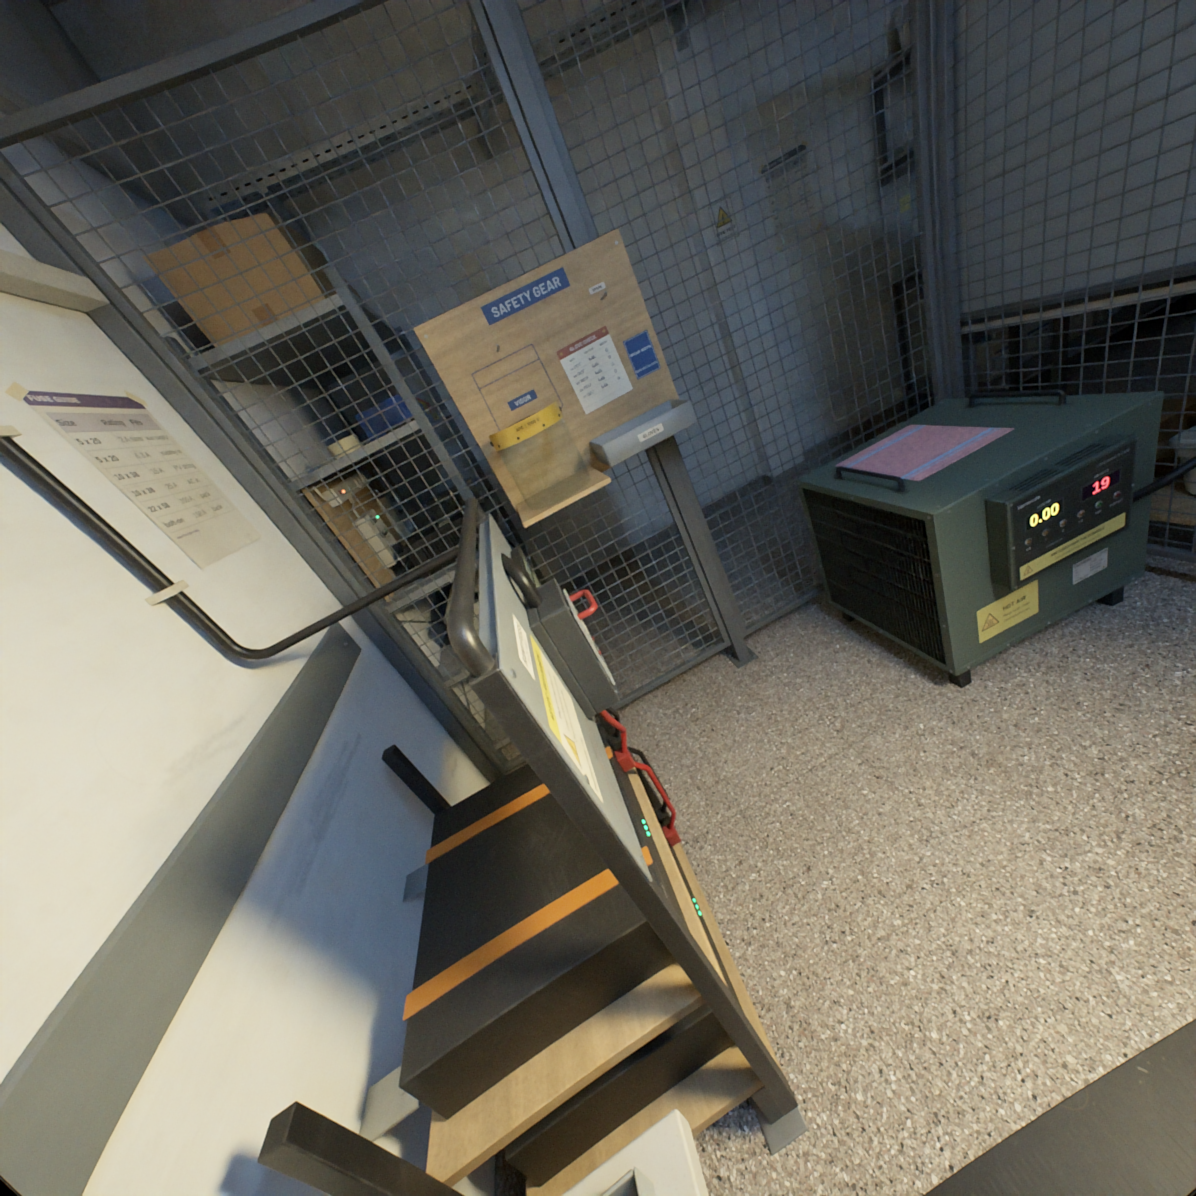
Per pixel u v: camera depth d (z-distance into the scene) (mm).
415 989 754
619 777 932
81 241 1202
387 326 1742
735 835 1331
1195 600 1383
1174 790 1057
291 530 1310
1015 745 1234
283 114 2072
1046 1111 800
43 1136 455
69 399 899
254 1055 647
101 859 594
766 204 2684
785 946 1080
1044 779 1151
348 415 2498
